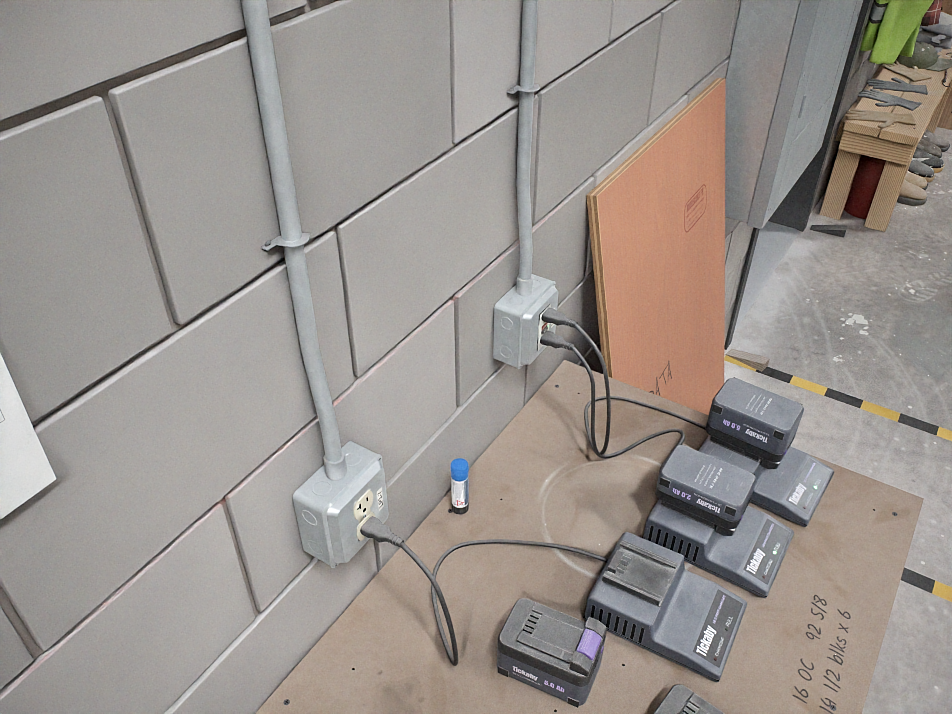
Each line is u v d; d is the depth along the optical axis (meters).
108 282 0.599
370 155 0.810
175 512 0.748
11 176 0.510
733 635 1.047
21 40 0.488
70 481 0.633
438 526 1.208
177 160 0.614
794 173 2.020
